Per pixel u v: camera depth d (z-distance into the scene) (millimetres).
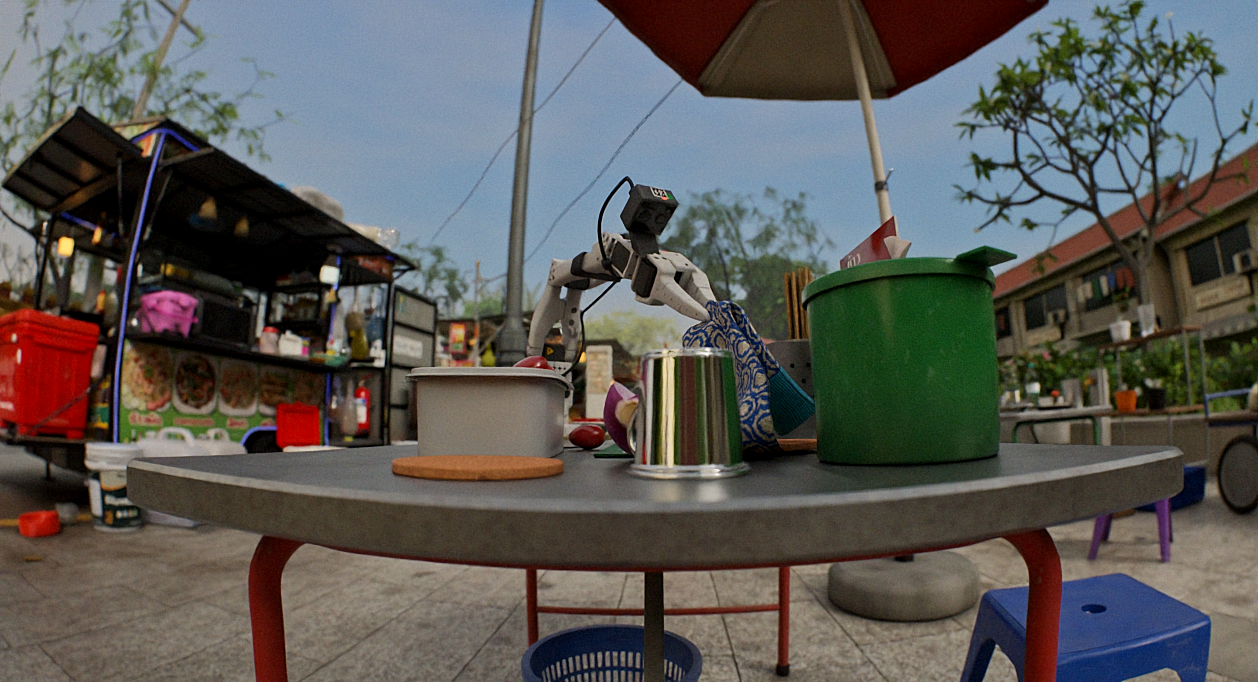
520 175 5606
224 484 187
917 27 2037
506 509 184
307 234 3078
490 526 184
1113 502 178
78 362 1512
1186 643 297
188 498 186
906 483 194
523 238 5552
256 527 184
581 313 737
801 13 2130
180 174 2011
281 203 2524
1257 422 1170
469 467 242
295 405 3010
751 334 414
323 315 3909
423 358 4890
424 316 4926
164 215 3051
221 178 2131
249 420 2627
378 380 4259
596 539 182
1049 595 240
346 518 184
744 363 388
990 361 265
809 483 217
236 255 4081
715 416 258
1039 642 236
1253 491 1120
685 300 458
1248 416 1223
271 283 4501
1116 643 338
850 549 180
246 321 2438
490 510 184
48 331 1318
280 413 2850
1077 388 1797
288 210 2636
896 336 266
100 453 1380
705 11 2091
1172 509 1550
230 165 2002
